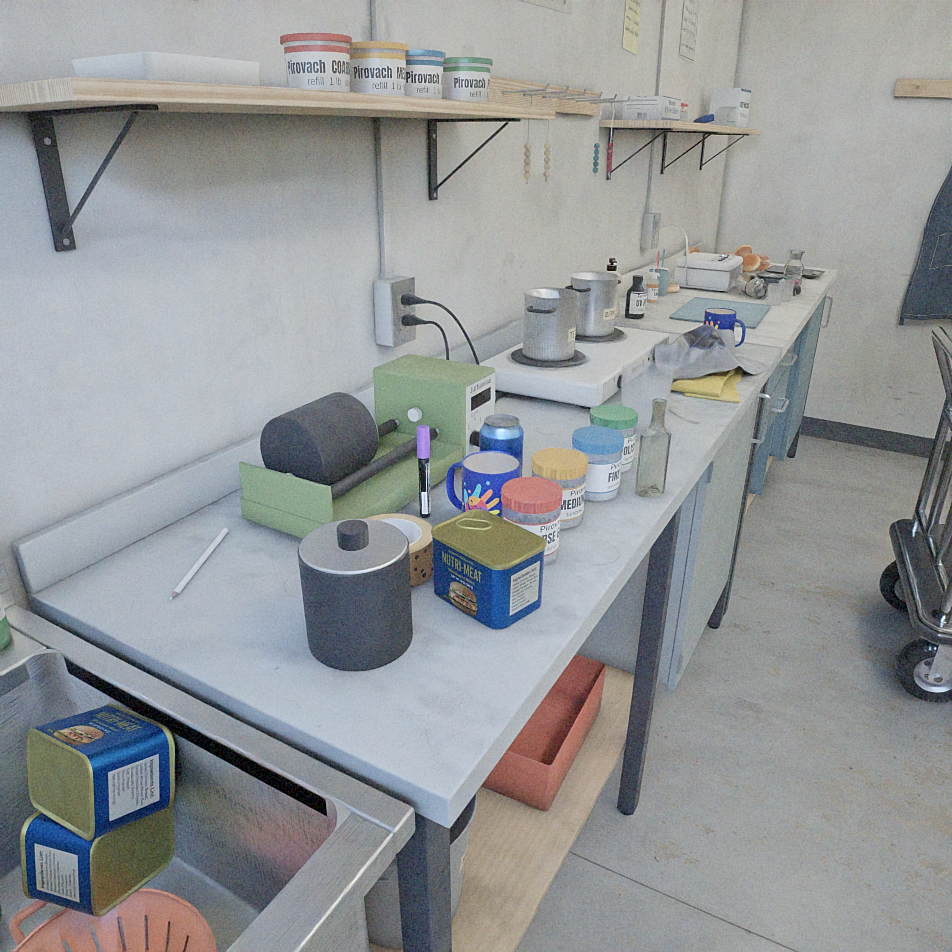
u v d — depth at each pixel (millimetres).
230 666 774
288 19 1060
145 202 929
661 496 1146
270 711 714
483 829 1410
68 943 690
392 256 1409
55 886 671
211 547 983
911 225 3265
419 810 646
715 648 2236
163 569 946
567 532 1041
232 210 1054
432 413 1216
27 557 869
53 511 911
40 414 869
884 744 1867
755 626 2336
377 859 571
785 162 3428
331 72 960
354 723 700
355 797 620
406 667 776
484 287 1745
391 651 774
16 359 829
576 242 2164
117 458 977
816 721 1948
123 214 906
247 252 1096
